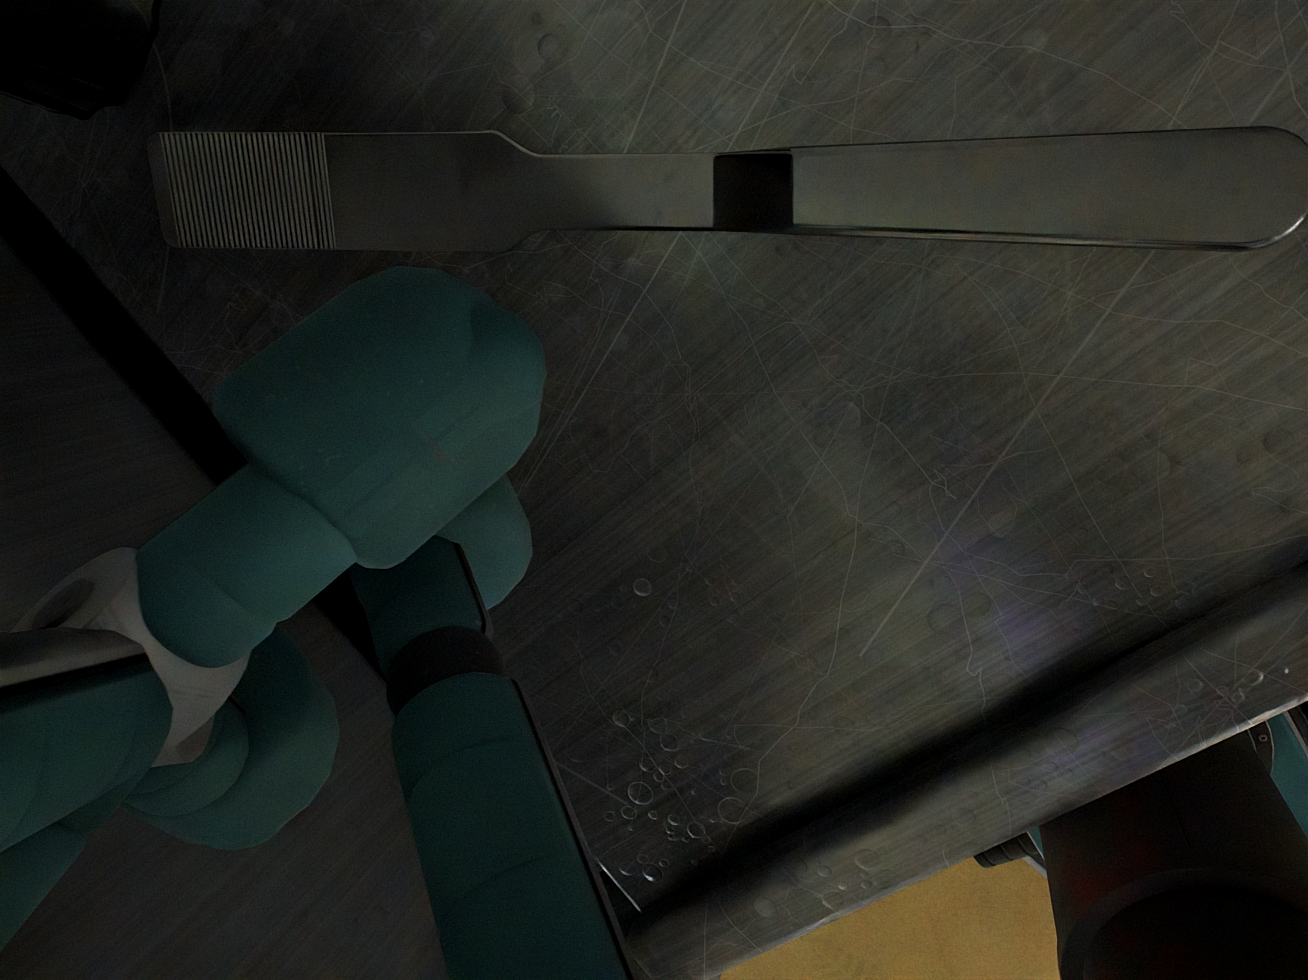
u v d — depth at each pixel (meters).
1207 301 0.159
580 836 0.079
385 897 0.196
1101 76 0.154
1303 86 0.146
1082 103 0.156
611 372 0.196
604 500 0.206
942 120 0.163
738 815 0.221
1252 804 0.502
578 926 0.070
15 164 0.225
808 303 0.179
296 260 0.210
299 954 0.175
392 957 0.189
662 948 0.223
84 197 0.222
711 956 0.219
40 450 0.198
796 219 0.165
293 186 0.196
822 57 0.165
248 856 0.179
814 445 0.188
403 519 0.076
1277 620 0.159
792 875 0.205
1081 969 0.485
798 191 0.163
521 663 0.226
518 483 0.211
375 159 0.192
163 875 0.165
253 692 0.092
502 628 0.225
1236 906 0.436
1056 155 0.150
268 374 0.072
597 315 0.193
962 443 0.179
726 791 0.220
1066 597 0.182
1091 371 0.168
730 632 0.206
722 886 0.216
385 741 0.221
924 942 1.266
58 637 0.058
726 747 0.216
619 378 0.196
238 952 0.167
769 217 0.168
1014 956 1.231
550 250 0.191
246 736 0.089
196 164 0.197
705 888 0.220
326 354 0.073
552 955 0.067
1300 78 0.146
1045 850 0.575
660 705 0.218
